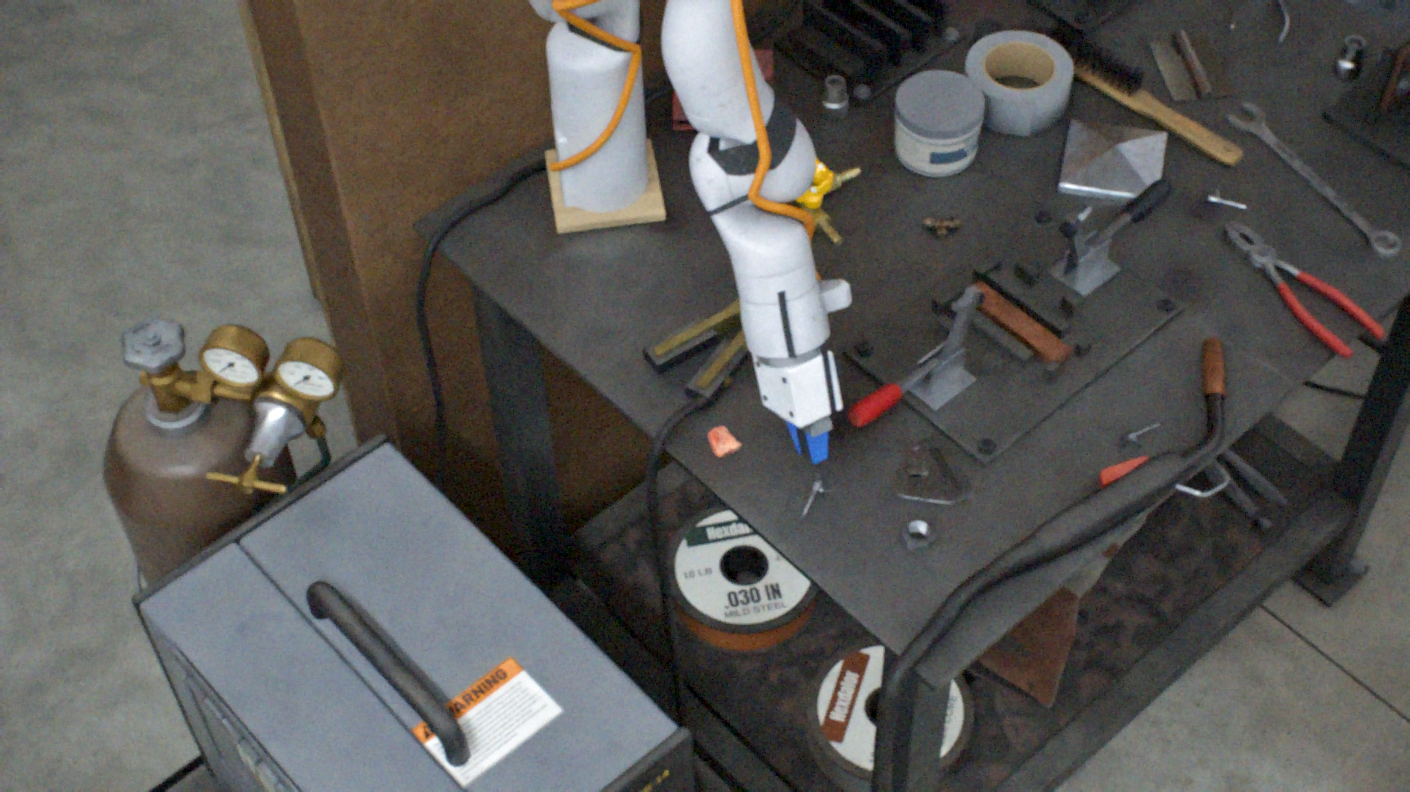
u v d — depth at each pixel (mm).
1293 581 2799
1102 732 2429
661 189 2112
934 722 1927
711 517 2566
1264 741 2642
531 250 2059
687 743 1709
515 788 1677
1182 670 2508
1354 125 2140
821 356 1768
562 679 1742
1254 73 2211
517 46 2098
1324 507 2634
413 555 1827
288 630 1778
